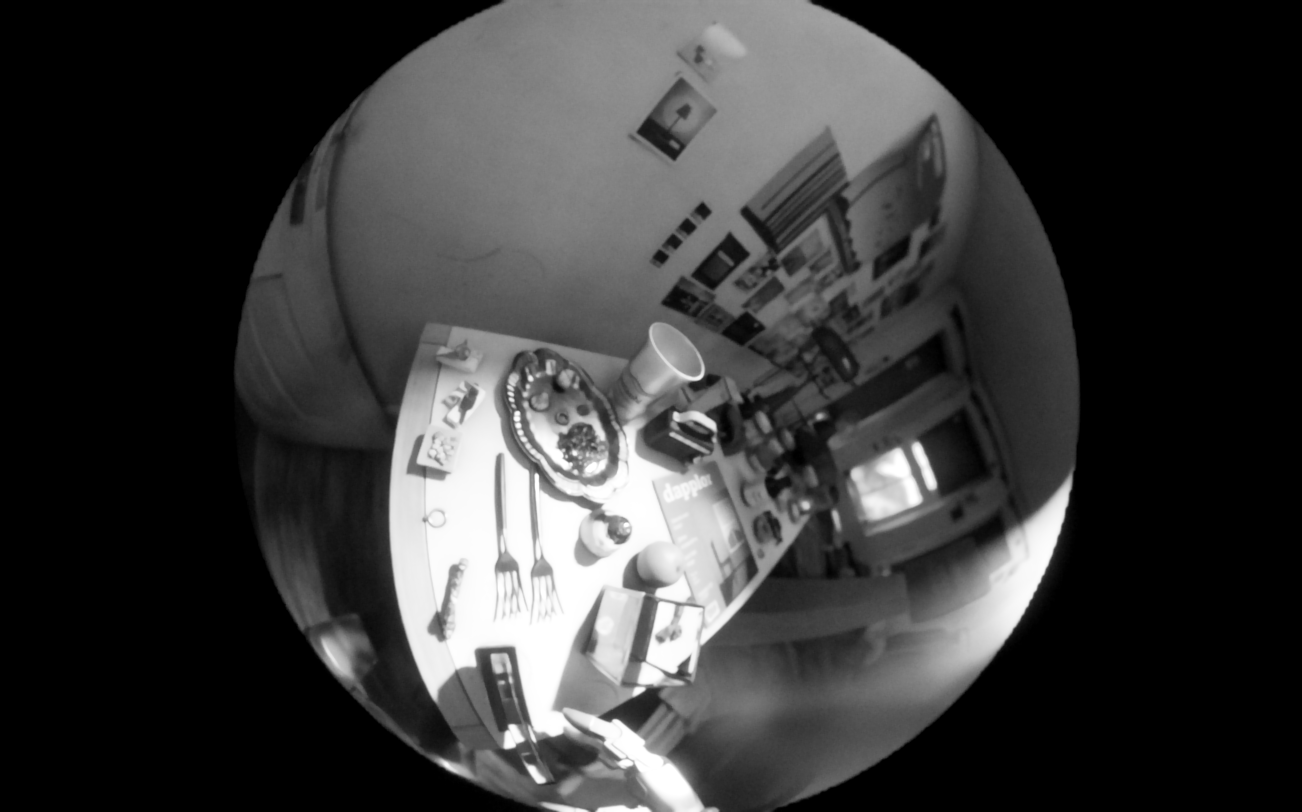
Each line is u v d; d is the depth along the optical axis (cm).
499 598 17.7
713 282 58.7
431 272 31.3
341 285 20.0
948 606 17.7
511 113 15.8
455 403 25.0
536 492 26.4
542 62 10.2
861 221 44.6
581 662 17.9
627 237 41.7
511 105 14.7
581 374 40.7
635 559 30.5
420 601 12.2
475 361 29.0
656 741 22.3
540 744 24.7
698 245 47.5
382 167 10.9
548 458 29.9
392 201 16.7
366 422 39.6
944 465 124.5
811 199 39.2
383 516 45.2
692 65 14.5
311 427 27.0
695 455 44.1
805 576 87.0
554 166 25.7
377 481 48.6
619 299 55.9
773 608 56.4
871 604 36.4
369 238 18.4
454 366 27.3
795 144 27.3
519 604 17.8
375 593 29.5
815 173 32.9
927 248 55.7
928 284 83.5
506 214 29.6
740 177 34.1
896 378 146.3
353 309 25.6
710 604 32.2
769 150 28.9
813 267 60.6
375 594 29.3
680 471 46.2
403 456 18.2
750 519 52.2
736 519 47.9
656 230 41.9
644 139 25.2
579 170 27.6
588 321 59.2
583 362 44.9
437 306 37.8
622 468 36.1
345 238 14.6
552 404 35.4
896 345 124.2
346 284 20.8
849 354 61.4
